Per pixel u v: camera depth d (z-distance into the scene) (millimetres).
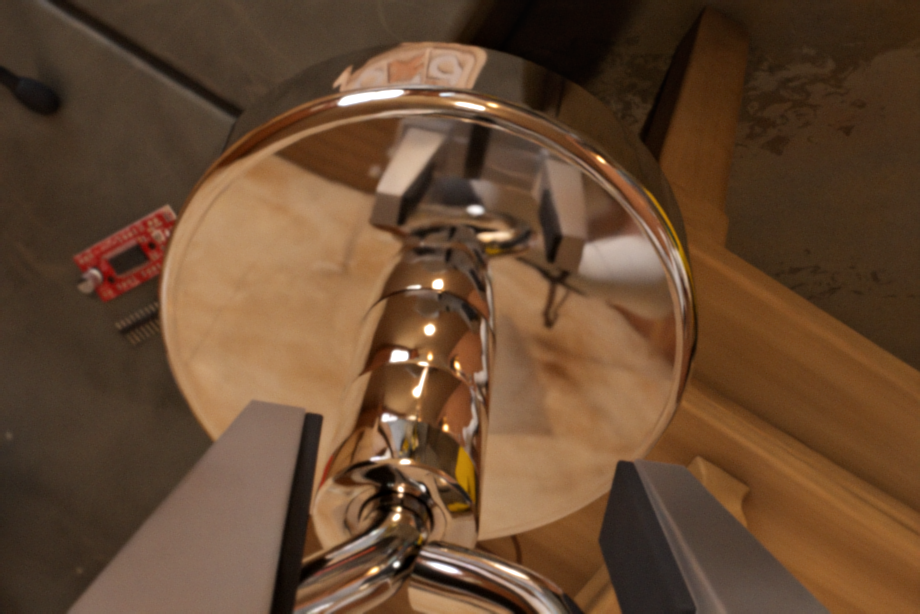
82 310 468
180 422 485
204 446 488
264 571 92
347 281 166
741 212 981
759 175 966
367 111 154
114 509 508
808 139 949
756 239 989
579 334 172
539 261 166
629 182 162
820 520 513
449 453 141
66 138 438
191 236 162
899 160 947
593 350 173
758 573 114
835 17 908
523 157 158
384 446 138
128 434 491
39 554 525
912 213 964
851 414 561
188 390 174
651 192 165
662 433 182
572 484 185
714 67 795
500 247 165
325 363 173
